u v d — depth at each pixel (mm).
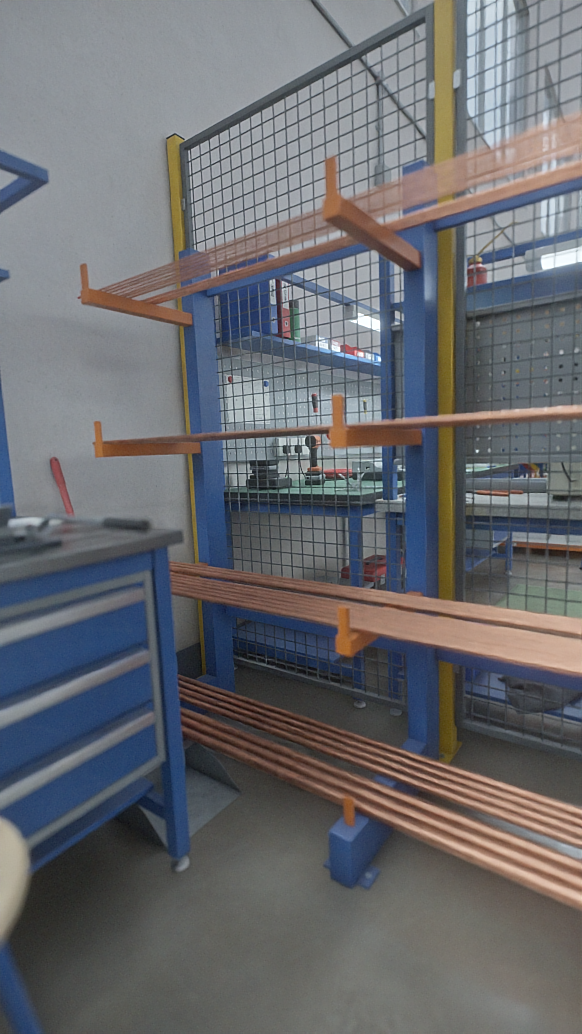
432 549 1460
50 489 1688
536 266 1728
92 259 1772
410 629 1136
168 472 2085
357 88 3146
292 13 2600
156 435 2028
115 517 833
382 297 1685
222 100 2235
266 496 2051
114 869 1237
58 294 1680
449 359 1467
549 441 1362
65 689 935
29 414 1621
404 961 989
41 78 1604
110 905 1139
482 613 1192
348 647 1121
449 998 920
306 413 2766
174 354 2083
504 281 1479
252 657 2470
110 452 1579
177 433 2114
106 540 1042
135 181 1897
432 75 1406
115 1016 913
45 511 1677
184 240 2021
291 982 959
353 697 1962
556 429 1461
